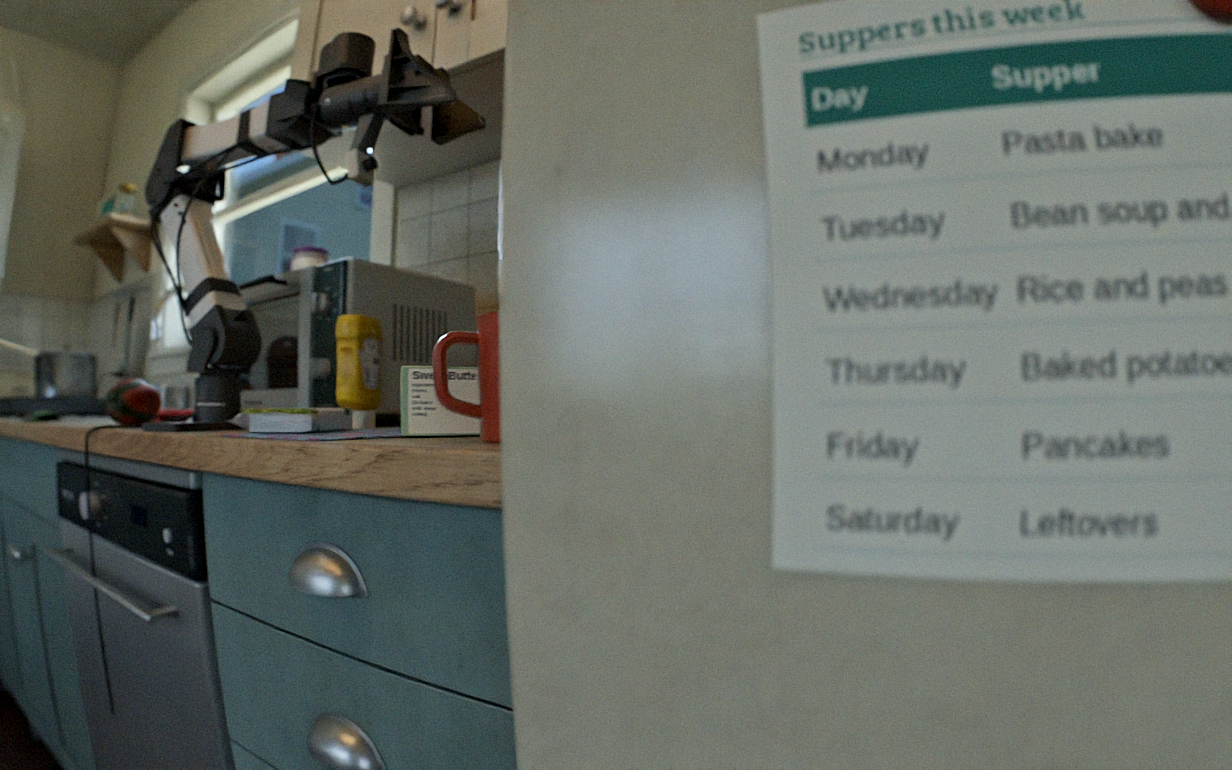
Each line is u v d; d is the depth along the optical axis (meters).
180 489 0.609
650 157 0.230
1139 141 0.154
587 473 0.236
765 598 0.203
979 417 0.175
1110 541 0.155
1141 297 0.154
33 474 0.969
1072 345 0.163
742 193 0.213
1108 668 0.152
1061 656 0.159
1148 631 0.147
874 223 0.192
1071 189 0.164
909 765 0.177
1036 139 0.169
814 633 0.195
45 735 1.034
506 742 0.395
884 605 0.185
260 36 1.668
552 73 0.253
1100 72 0.159
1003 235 0.174
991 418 0.174
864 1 0.194
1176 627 0.143
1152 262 0.152
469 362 1.075
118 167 2.218
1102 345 0.159
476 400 0.553
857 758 0.185
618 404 0.232
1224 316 0.142
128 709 0.699
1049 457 0.165
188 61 1.945
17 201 1.949
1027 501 0.167
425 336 0.983
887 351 0.189
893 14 0.190
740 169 0.214
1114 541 0.154
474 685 0.409
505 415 0.256
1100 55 0.159
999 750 0.164
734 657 0.207
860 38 0.195
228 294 0.737
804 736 0.194
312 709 0.496
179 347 1.725
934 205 0.183
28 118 1.958
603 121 0.240
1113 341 0.158
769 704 0.200
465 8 0.824
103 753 0.778
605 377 0.235
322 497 0.489
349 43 0.682
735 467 0.211
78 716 0.891
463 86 0.880
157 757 0.656
